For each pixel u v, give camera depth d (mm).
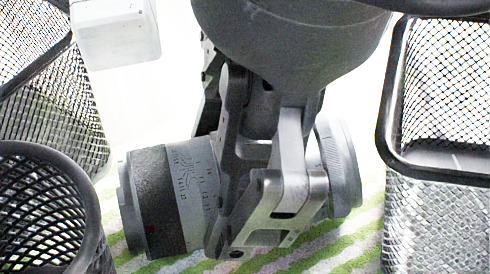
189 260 558
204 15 435
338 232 562
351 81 613
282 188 437
